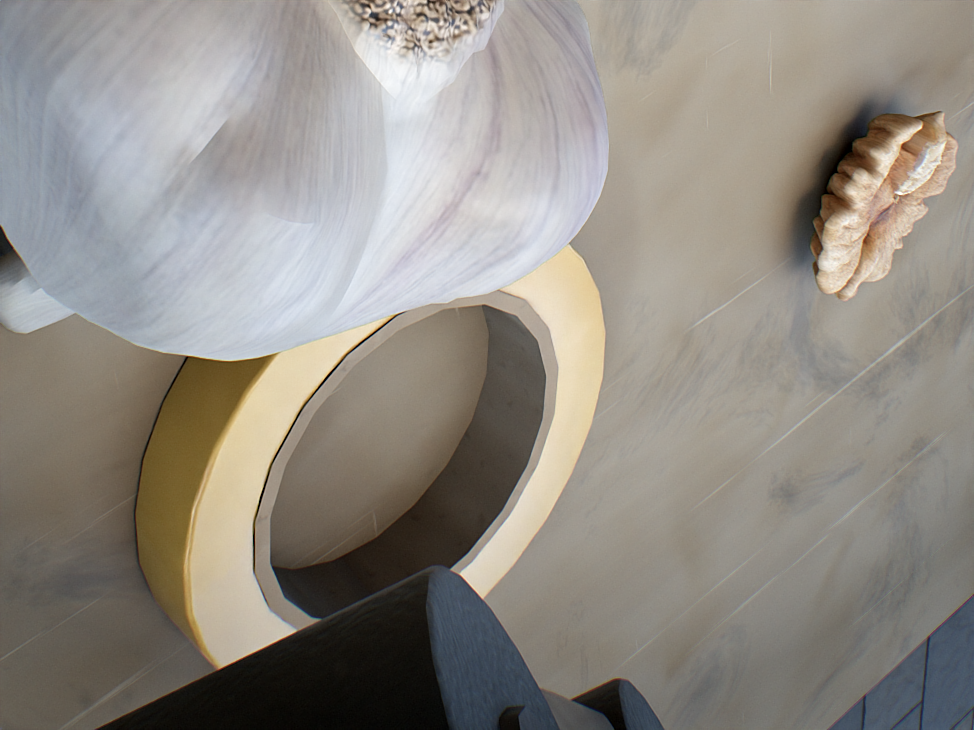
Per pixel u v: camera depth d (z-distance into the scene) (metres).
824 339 0.337
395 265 0.174
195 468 0.226
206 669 0.257
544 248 0.179
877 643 0.401
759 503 0.343
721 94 0.287
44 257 0.177
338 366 0.232
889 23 0.311
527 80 0.179
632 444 0.307
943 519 0.400
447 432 0.273
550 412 0.266
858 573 0.382
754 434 0.333
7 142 0.167
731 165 0.296
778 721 0.383
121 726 0.052
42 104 0.154
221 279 0.159
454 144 0.174
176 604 0.234
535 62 0.180
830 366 0.342
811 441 0.348
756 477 0.339
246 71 0.156
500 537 0.270
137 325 0.167
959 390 0.381
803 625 0.374
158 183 0.155
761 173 0.302
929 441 0.381
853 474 0.364
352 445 0.260
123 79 0.151
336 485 0.261
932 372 0.370
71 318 0.217
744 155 0.297
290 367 0.227
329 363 0.231
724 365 0.317
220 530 0.230
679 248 0.295
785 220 0.313
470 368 0.271
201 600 0.232
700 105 0.284
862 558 0.381
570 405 0.269
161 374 0.230
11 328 0.203
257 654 0.052
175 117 0.153
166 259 0.157
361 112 0.166
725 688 0.362
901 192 0.314
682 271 0.298
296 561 0.261
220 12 0.155
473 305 0.245
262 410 0.226
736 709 0.369
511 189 0.175
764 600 0.359
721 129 0.290
